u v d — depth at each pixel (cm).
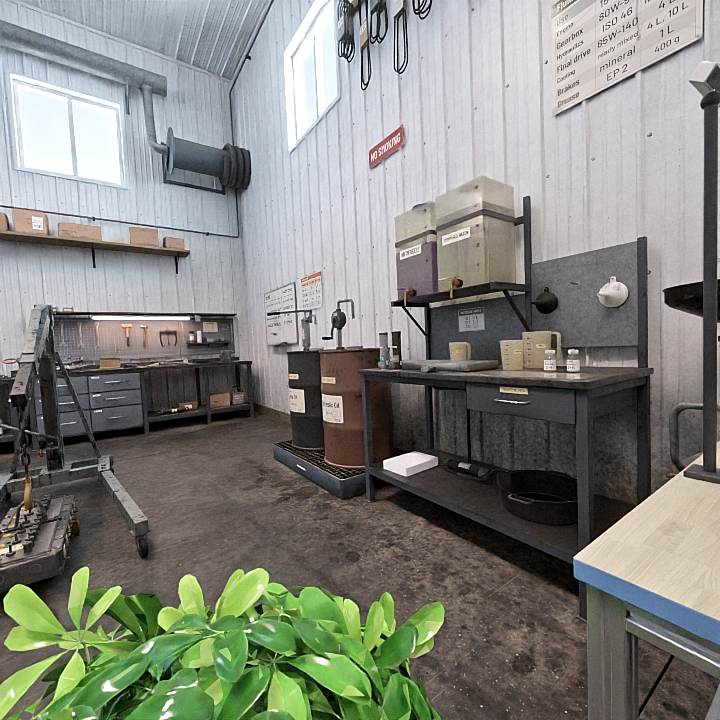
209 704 25.1
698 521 50.6
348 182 356.4
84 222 503.5
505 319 221.8
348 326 372.8
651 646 122.1
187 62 572.8
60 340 485.9
